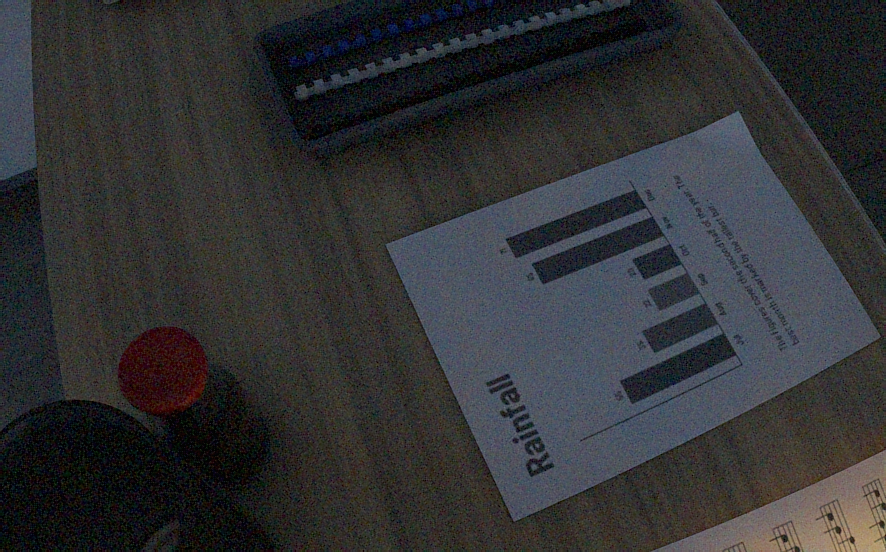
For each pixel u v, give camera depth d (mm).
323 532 480
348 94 631
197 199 593
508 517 483
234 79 646
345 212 584
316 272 562
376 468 498
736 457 495
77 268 568
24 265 1609
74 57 668
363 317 546
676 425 504
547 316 541
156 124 627
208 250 572
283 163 605
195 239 577
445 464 499
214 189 596
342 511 486
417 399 519
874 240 566
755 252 561
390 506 487
